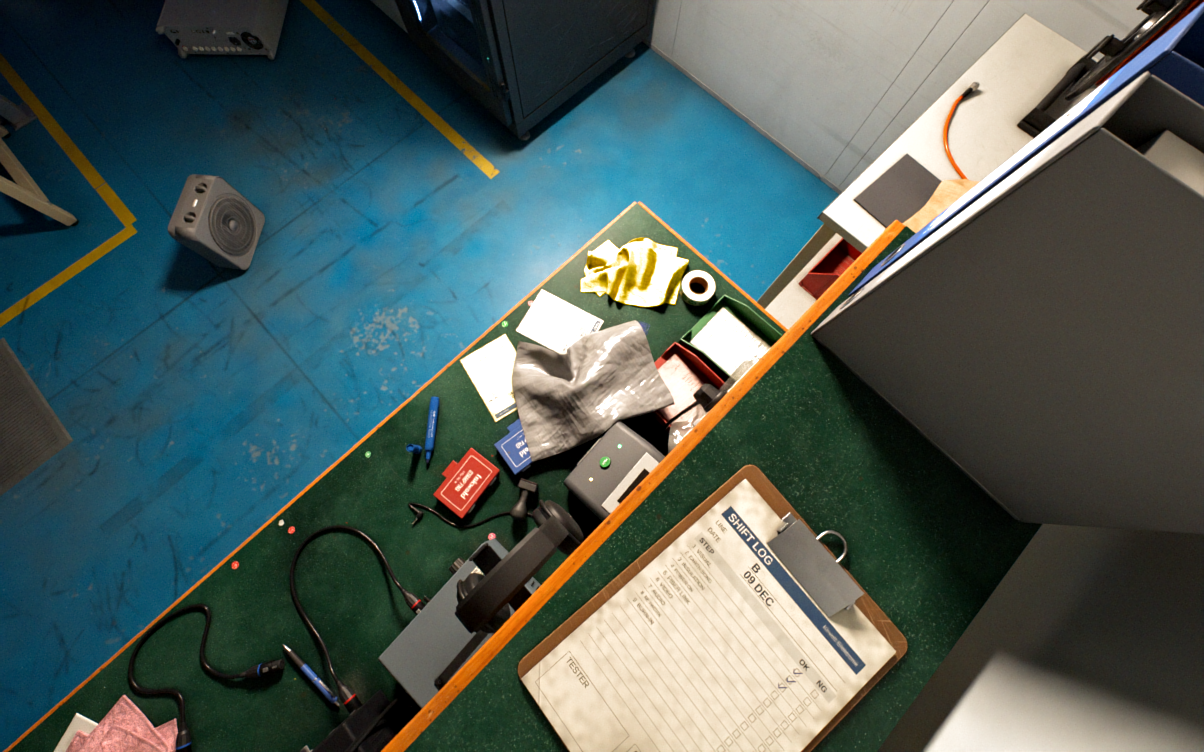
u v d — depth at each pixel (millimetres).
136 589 1462
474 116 1940
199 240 1532
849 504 492
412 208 1824
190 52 2000
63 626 1434
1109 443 348
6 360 1656
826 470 501
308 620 802
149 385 1635
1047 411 369
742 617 459
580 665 448
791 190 1845
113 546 1495
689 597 464
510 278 1744
